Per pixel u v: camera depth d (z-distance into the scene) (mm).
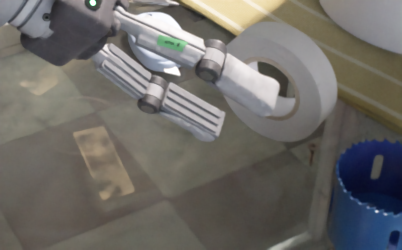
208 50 438
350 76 622
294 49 535
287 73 543
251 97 442
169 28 439
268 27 552
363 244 482
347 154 506
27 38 449
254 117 576
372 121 2032
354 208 476
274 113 568
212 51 437
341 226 490
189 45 436
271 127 570
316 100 537
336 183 489
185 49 435
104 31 423
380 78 620
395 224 467
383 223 469
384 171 522
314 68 534
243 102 446
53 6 424
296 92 545
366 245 481
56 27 429
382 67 631
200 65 434
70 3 418
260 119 574
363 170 522
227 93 444
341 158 500
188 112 482
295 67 537
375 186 529
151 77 487
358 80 618
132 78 476
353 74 624
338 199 487
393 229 469
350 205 477
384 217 466
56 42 440
